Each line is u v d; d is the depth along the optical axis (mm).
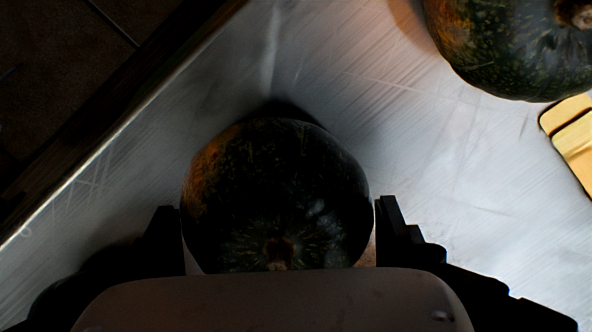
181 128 273
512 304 193
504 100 264
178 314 163
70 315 197
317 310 161
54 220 294
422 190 283
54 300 202
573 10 191
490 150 274
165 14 1043
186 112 270
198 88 265
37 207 292
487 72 214
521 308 191
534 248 294
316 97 266
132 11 1043
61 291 272
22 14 1050
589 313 309
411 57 258
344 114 269
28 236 298
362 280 178
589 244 292
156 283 185
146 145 277
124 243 298
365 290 172
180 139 275
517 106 265
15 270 306
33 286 310
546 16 200
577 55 207
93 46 1070
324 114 269
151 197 288
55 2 1040
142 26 1053
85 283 274
